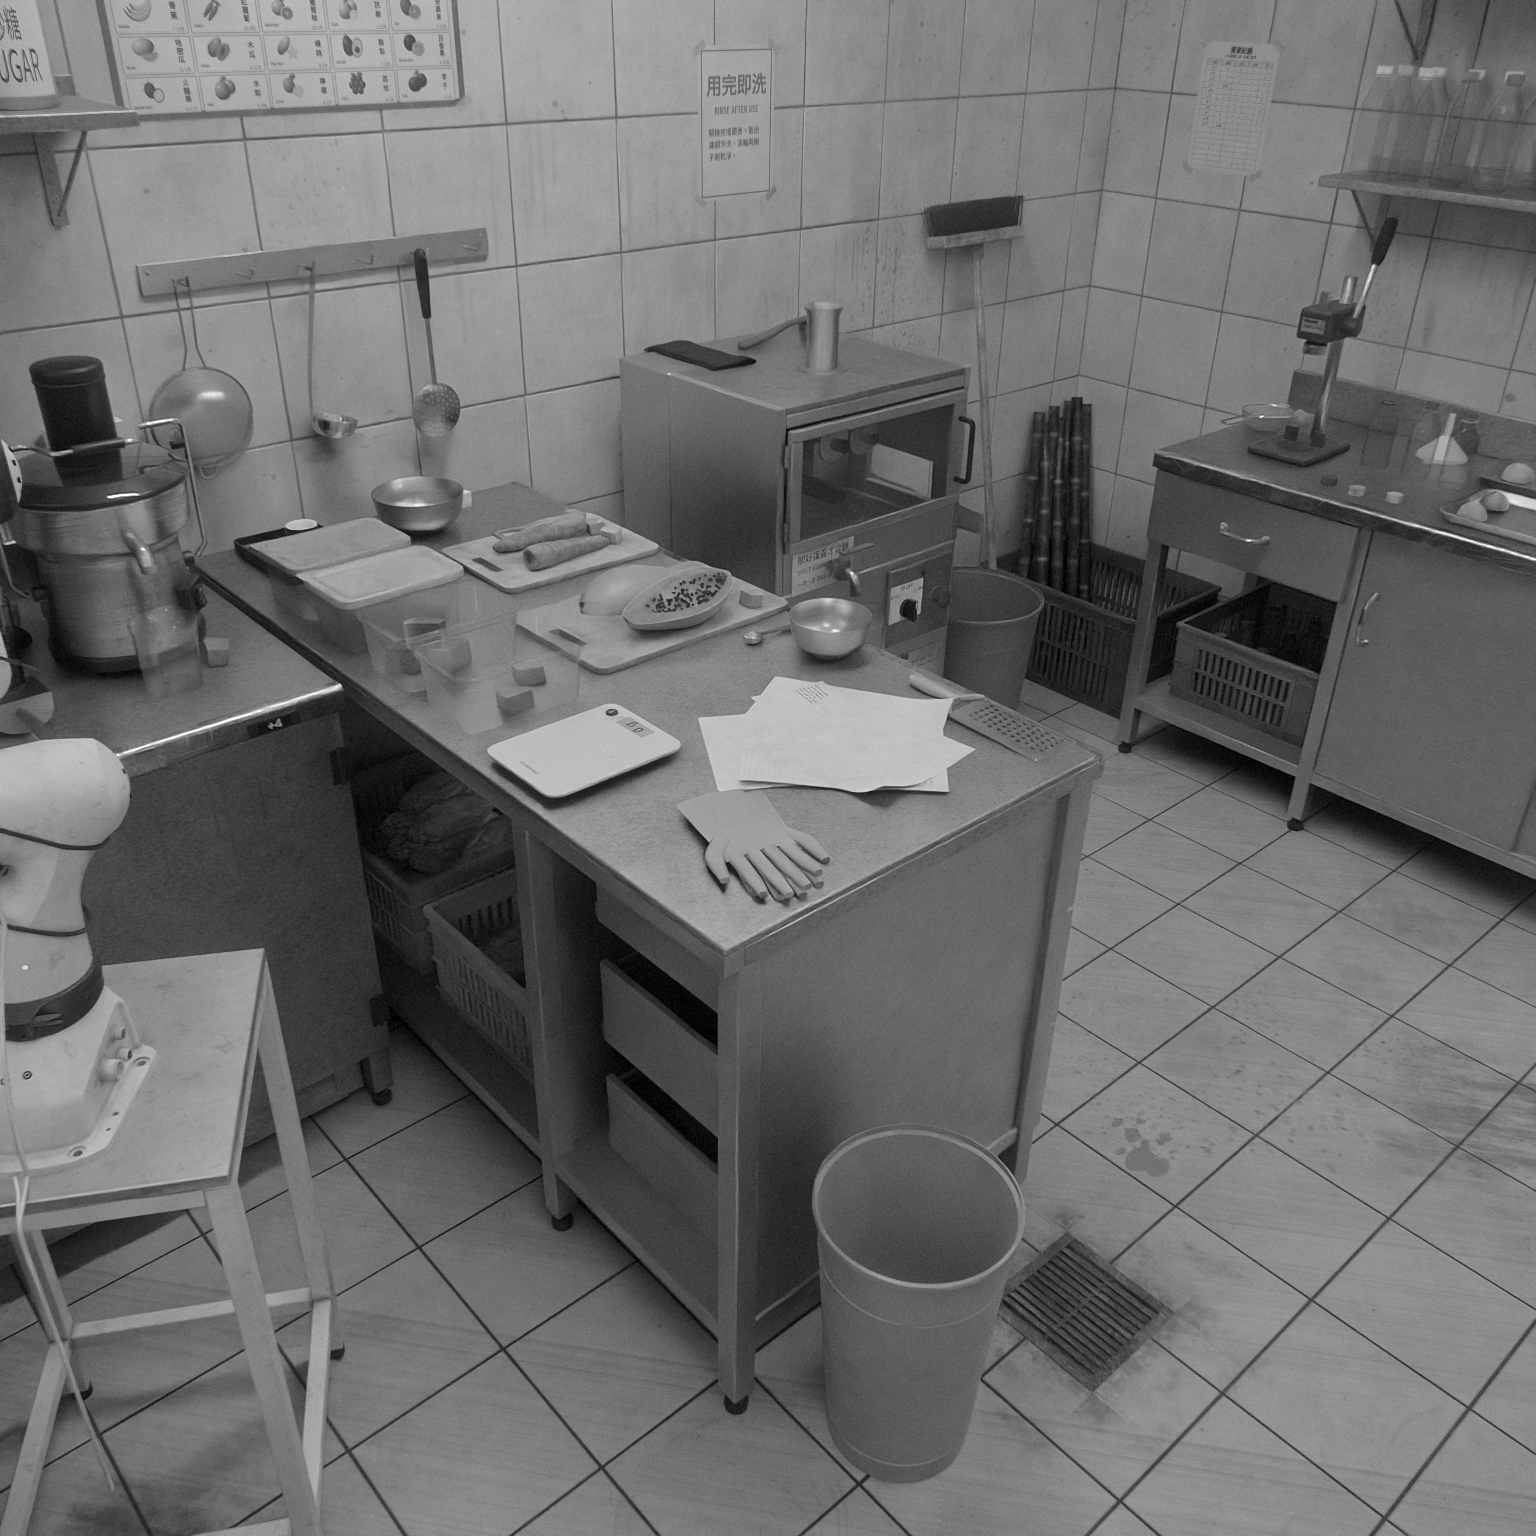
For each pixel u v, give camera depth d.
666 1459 1.921
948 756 1.917
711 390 2.696
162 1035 1.562
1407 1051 2.679
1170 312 3.800
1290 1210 2.329
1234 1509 1.873
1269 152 3.455
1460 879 3.194
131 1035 1.514
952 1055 2.016
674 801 1.803
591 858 1.699
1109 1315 2.141
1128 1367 2.061
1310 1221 2.309
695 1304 1.949
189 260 2.314
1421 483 3.090
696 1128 2.188
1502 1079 2.616
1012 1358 2.071
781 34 2.935
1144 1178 2.385
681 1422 1.970
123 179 2.209
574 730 1.927
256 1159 2.385
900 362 2.895
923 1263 1.975
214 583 2.424
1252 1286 2.192
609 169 2.785
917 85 3.242
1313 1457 1.941
